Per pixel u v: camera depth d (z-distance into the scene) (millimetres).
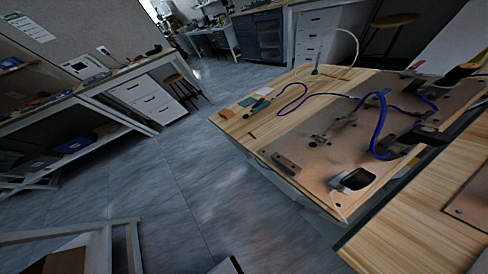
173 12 4228
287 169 263
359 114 333
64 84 1439
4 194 1586
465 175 225
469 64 252
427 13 1161
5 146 1526
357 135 298
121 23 1358
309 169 275
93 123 1836
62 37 1229
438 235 190
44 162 1463
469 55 883
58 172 1749
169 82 1588
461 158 241
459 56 912
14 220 1454
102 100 1712
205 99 2181
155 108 1598
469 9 769
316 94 424
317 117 362
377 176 236
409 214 211
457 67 257
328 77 480
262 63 2544
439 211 205
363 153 269
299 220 808
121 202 1242
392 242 197
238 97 1952
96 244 784
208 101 2109
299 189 260
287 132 355
